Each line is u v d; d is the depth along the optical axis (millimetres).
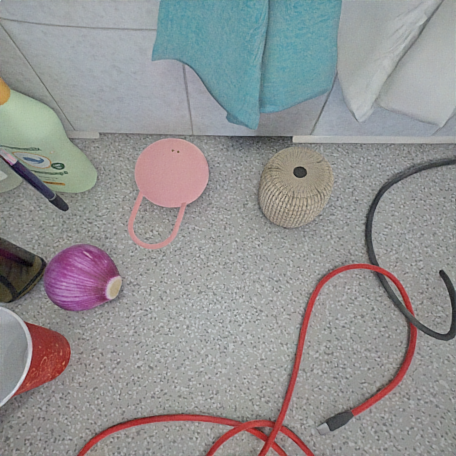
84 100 380
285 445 333
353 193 414
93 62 328
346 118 399
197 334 364
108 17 284
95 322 369
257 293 377
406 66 236
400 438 335
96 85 357
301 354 353
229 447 333
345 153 431
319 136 432
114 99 377
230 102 272
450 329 337
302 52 222
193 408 343
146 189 374
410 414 342
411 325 363
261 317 370
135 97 373
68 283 324
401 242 395
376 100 270
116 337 364
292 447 333
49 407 344
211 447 327
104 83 354
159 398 346
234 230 400
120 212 408
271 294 377
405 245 394
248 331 365
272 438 324
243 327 366
